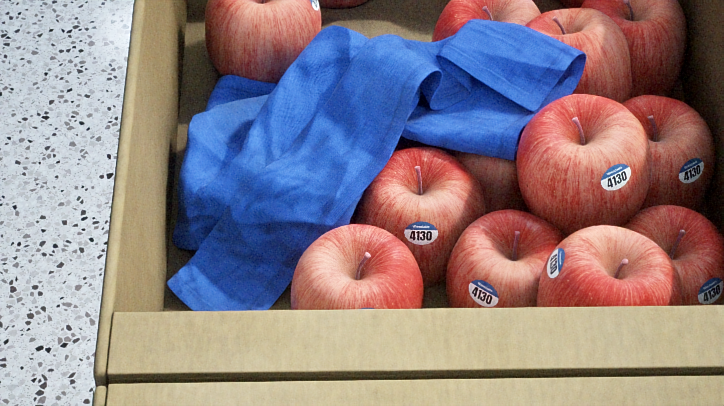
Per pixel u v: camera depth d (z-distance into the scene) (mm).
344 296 876
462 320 733
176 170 1021
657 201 954
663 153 944
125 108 820
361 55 951
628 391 709
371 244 901
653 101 971
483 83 970
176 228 969
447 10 1029
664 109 968
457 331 729
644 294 824
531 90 943
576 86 969
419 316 735
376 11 1117
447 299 926
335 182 930
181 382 720
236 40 1025
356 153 940
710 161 960
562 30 992
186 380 719
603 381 712
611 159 881
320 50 972
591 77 969
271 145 958
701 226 909
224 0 1027
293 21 1022
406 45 986
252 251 950
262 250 947
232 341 726
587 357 720
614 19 1016
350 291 878
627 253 850
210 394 707
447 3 1122
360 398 706
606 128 894
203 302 949
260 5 1024
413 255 927
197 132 974
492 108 951
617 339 727
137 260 828
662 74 1026
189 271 954
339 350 723
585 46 967
